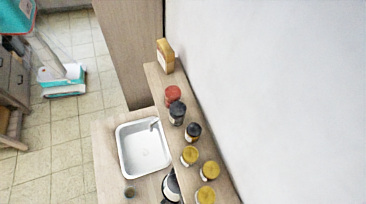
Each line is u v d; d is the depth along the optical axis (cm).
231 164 78.3
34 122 236.2
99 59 290.4
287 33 37.4
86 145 225.5
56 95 249.9
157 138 156.7
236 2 50.0
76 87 248.2
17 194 199.4
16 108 222.4
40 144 223.5
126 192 120.7
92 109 248.7
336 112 32.2
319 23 31.4
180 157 83.9
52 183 204.4
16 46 259.2
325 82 32.6
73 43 303.2
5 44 251.8
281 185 50.7
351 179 33.4
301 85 37.2
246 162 65.7
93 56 292.5
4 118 209.4
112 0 102.5
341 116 31.7
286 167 47.0
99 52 297.2
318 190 39.9
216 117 81.0
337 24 29.2
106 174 126.8
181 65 112.5
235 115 64.7
